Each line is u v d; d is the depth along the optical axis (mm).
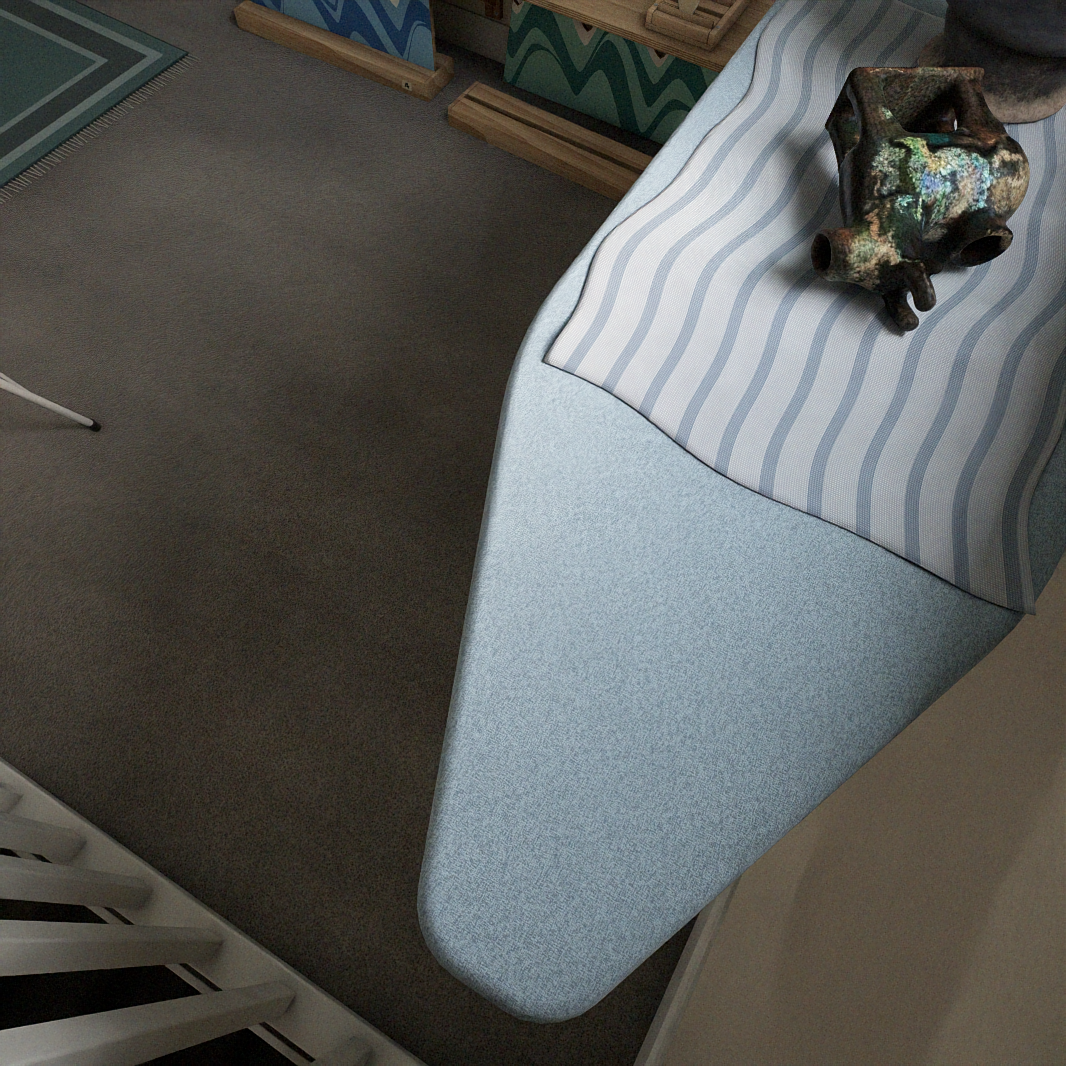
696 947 1092
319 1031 1068
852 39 718
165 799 1232
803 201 617
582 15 1548
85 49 2078
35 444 1522
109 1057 589
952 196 546
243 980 1093
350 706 1307
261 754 1267
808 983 692
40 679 1313
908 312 549
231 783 1246
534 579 464
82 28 2119
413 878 1190
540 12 1917
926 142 549
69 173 1870
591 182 1878
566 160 1869
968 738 634
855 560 476
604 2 1564
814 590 466
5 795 1157
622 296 566
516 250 1796
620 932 380
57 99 1982
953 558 476
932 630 456
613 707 430
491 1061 1087
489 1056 1090
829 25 727
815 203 617
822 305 568
